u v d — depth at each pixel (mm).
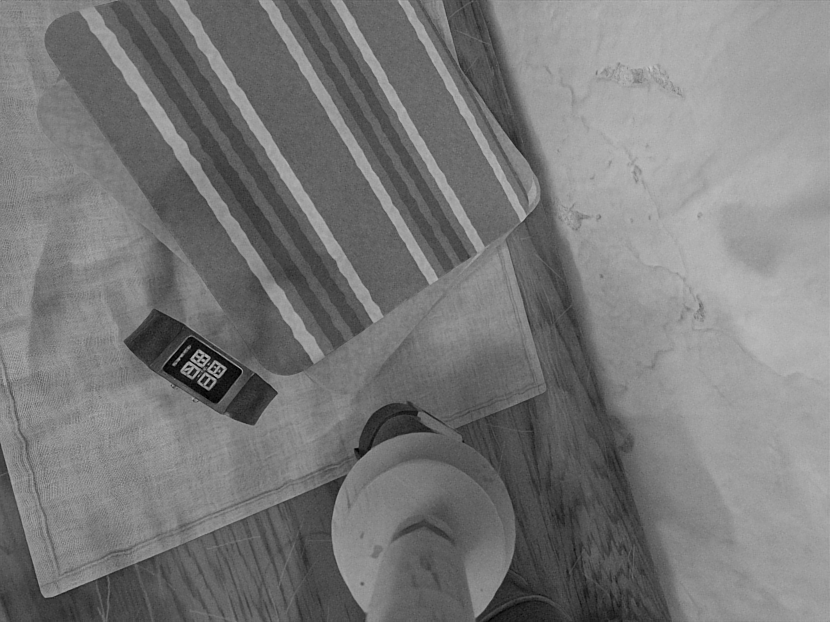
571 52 334
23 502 225
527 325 358
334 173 301
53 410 233
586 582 360
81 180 248
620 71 306
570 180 371
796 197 240
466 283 340
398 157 322
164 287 259
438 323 328
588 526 366
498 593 290
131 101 256
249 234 275
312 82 300
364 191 308
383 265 308
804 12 216
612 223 348
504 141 362
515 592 290
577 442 370
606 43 308
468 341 337
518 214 359
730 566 346
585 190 361
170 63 266
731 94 253
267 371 277
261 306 274
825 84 217
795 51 223
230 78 279
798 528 292
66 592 230
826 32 212
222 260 267
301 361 280
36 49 245
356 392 298
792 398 271
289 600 271
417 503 95
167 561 248
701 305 304
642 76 294
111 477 241
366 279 302
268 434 274
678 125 283
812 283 245
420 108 332
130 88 257
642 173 314
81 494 235
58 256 240
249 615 262
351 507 97
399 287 312
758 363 283
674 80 277
